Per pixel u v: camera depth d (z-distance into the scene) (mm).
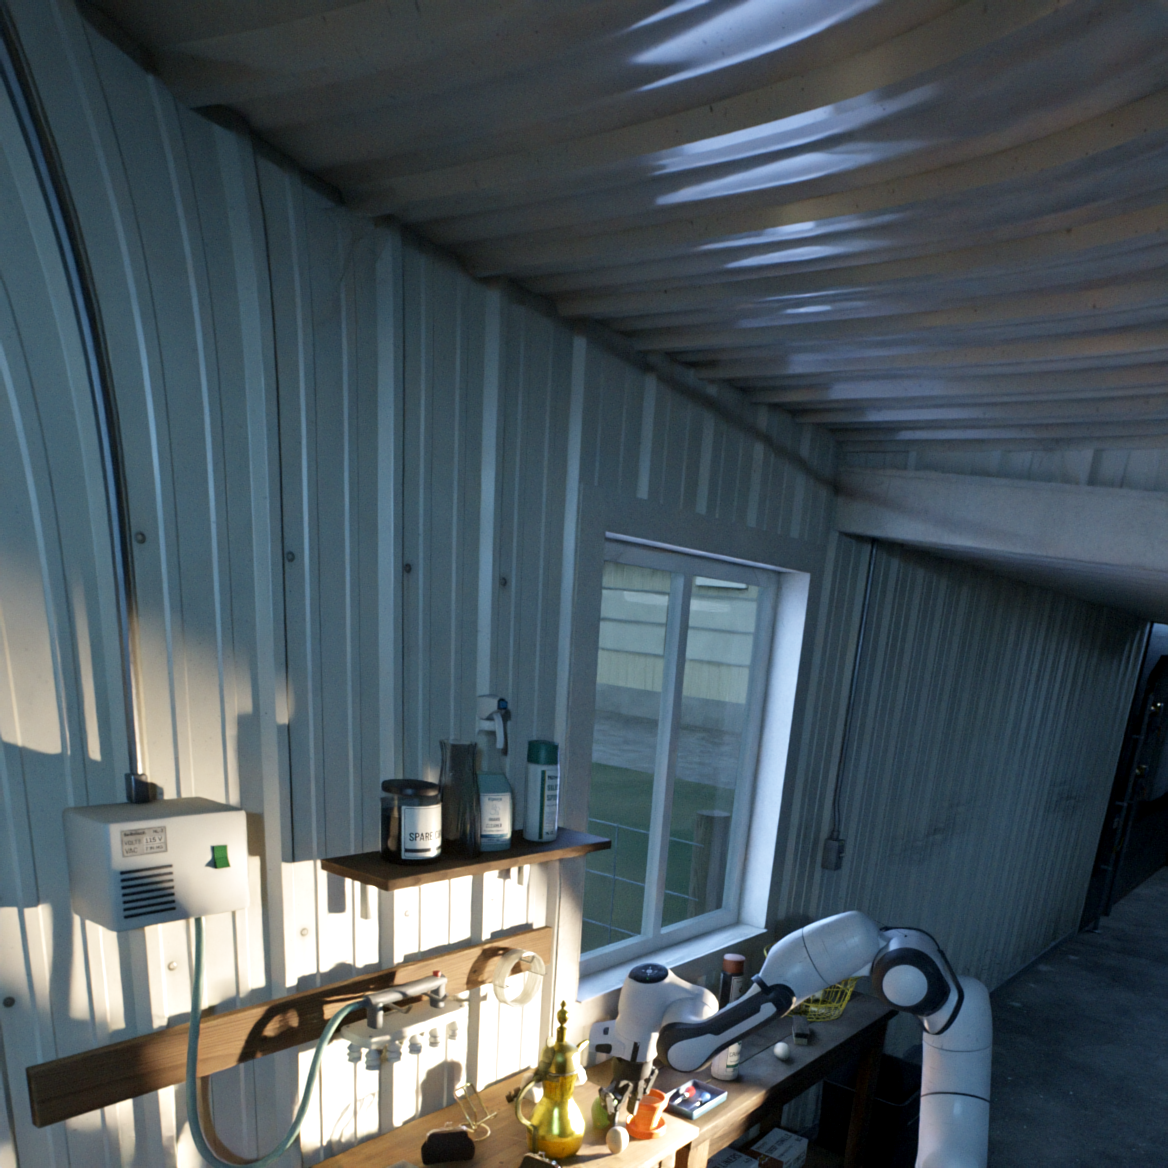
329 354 1490
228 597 1454
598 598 2078
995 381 2046
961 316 1645
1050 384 1996
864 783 3453
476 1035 2126
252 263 1359
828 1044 2779
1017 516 2539
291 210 1403
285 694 1552
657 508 2160
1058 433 2412
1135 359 1841
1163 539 2366
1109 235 1324
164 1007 1520
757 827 3032
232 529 1437
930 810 4112
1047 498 2490
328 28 1115
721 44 1030
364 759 1726
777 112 1089
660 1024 1768
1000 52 989
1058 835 6057
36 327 1209
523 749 2041
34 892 1340
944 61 999
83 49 1227
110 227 1251
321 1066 1818
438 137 1260
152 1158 1586
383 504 1623
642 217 1403
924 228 1356
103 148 1239
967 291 1565
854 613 3091
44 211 1194
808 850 3270
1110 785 6831
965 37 984
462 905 2011
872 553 3033
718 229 1382
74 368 1236
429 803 1870
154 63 1273
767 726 2941
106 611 1322
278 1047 1682
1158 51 1041
